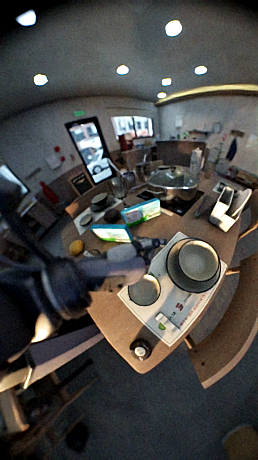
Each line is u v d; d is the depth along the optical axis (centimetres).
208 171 50.0
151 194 40.5
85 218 41.5
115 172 270.5
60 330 19.7
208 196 41.7
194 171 47.6
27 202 112.0
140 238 15.4
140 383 32.5
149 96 96.6
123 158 231.3
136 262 9.9
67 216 192.5
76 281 5.4
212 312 64.8
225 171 223.8
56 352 10.7
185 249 23.6
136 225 35.1
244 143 112.8
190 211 36.2
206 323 60.3
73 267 6.0
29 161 70.2
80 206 52.5
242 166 167.1
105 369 40.2
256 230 103.1
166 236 30.9
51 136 71.7
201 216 34.2
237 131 97.4
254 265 18.9
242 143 116.8
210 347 12.5
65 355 12.6
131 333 16.8
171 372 38.0
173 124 190.3
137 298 20.8
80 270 6.7
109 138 168.9
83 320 35.6
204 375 6.3
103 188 58.3
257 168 134.5
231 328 13.0
